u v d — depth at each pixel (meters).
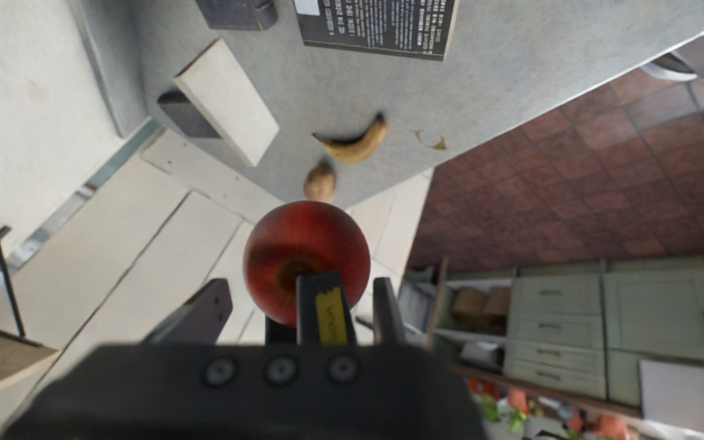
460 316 2.812
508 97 0.347
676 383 1.293
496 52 0.311
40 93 0.412
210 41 0.444
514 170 1.510
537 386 1.704
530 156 1.400
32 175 0.500
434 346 2.583
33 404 0.061
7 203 0.487
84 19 0.378
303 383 0.063
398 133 0.460
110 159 1.651
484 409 2.097
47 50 0.380
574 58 0.290
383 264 1.135
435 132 0.432
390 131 0.463
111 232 0.691
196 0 0.350
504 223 1.909
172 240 0.757
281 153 0.635
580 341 1.676
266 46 0.414
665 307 1.473
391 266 1.156
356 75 0.399
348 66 0.392
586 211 1.562
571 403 1.578
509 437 2.193
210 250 0.802
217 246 0.815
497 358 2.242
